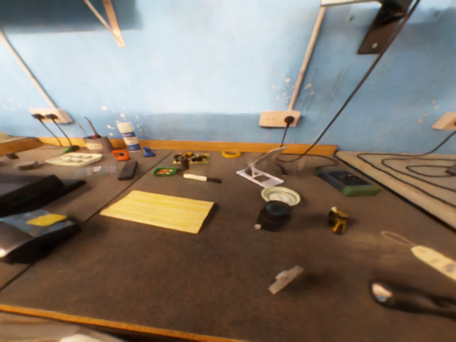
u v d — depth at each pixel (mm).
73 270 242
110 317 191
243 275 236
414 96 557
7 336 385
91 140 689
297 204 392
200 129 738
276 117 625
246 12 453
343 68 521
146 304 203
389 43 248
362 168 583
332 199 411
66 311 196
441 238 297
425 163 592
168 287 221
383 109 597
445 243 287
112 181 498
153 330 187
